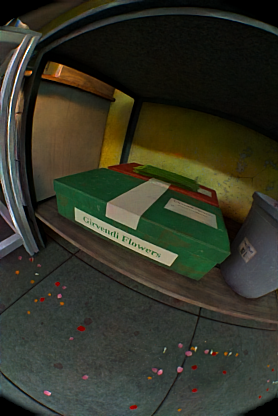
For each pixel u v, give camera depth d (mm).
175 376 162
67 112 472
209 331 310
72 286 391
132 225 292
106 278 458
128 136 721
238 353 205
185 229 267
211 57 129
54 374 109
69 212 379
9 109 158
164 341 279
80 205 342
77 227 378
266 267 196
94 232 368
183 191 481
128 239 323
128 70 283
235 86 212
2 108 139
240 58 91
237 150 540
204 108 489
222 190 667
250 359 164
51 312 285
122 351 234
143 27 70
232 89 236
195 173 693
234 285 270
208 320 352
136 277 284
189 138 620
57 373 115
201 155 636
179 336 296
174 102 530
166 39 103
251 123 423
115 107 682
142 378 156
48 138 474
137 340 275
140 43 129
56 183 341
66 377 113
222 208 708
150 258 325
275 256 178
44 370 108
